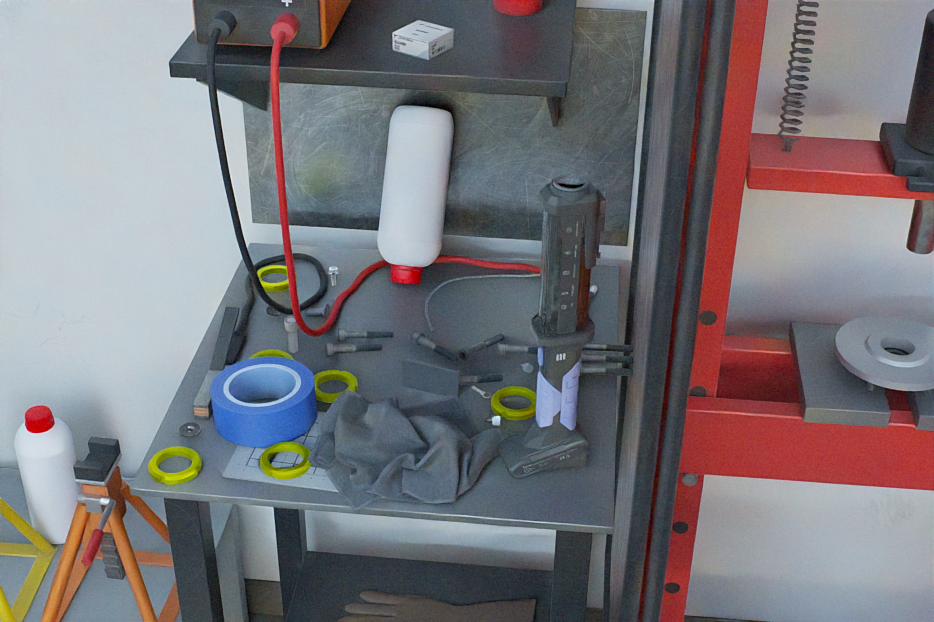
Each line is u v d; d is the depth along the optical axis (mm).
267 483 1452
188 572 1557
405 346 1679
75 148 1913
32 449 1978
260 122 1853
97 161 1921
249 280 1792
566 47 1521
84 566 2038
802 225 1856
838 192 1479
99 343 2096
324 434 1519
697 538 2180
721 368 1736
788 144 1496
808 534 2152
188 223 1961
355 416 1514
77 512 1869
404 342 1686
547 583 2091
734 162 1467
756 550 2181
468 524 2216
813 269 1892
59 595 1907
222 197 1931
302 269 1834
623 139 1809
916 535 2130
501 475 1469
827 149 1512
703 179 1141
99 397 2155
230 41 1469
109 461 1857
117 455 1871
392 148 1760
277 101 1413
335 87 1813
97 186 1943
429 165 1746
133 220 1968
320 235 1948
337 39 1534
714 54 1082
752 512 2139
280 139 1434
